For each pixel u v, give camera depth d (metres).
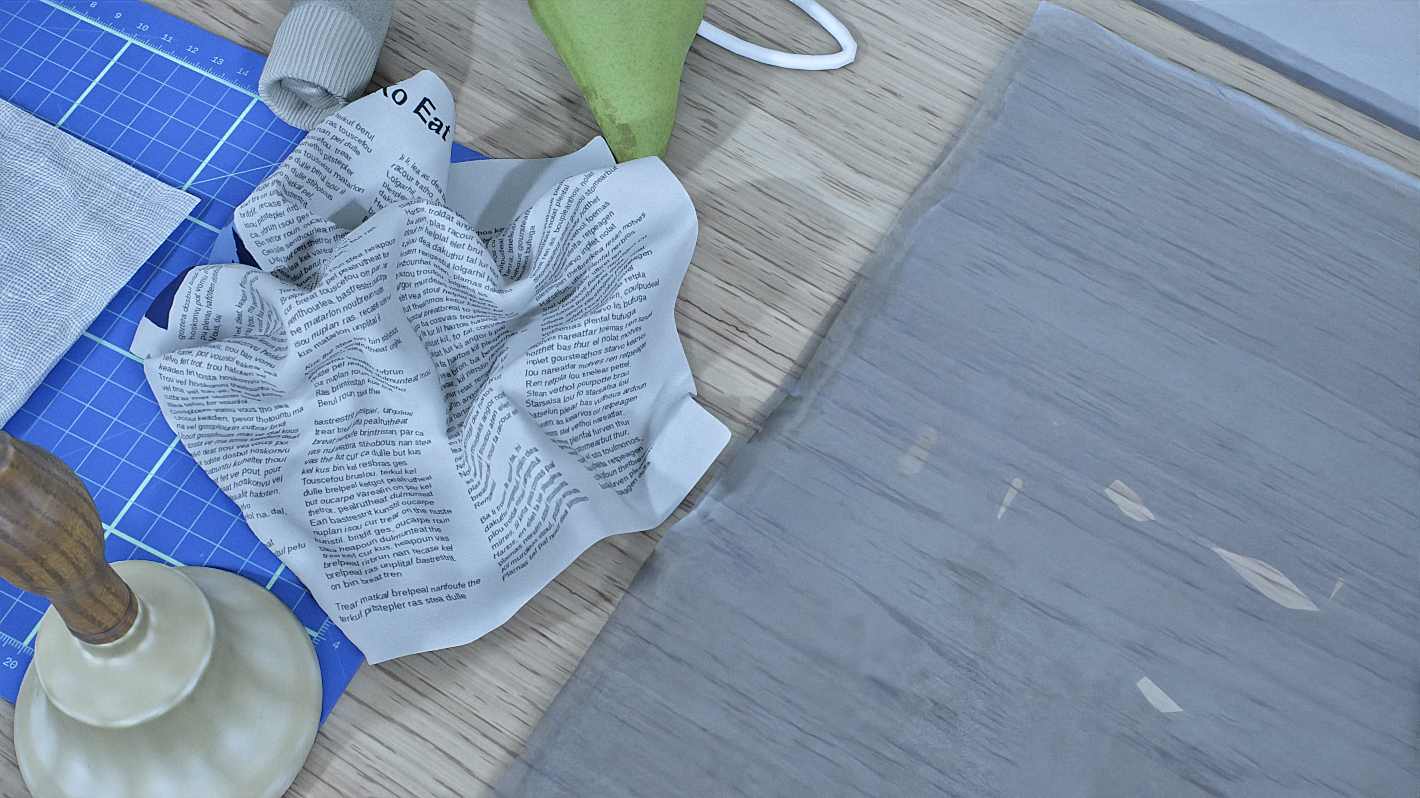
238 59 0.612
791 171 0.600
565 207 0.549
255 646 0.490
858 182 0.599
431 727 0.507
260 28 0.622
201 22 0.622
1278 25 0.646
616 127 0.582
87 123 0.598
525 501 0.518
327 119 0.557
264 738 0.487
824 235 0.589
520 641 0.520
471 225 0.582
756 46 0.619
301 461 0.525
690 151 0.603
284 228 0.545
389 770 0.501
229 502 0.535
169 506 0.534
